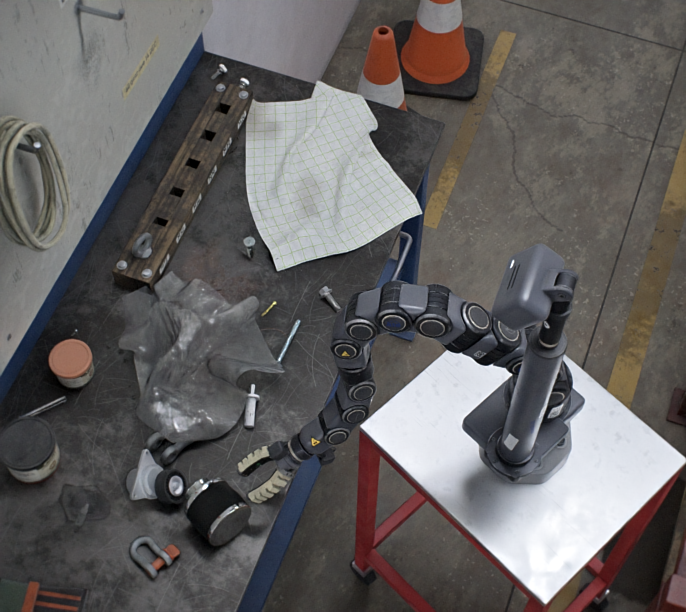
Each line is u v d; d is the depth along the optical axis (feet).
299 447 6.613
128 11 7.046
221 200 8.098
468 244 11.279
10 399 7.350
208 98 8.340
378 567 9.035
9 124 5.920
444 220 11.410
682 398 10.326
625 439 7.253
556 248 11.270
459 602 9.600
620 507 7.039
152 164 8.238
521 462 6.446
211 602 6.747
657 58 12.439
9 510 6.999
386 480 10.104
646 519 7.858
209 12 8.287
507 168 11.720
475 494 7.067
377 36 10.573
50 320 7.626
